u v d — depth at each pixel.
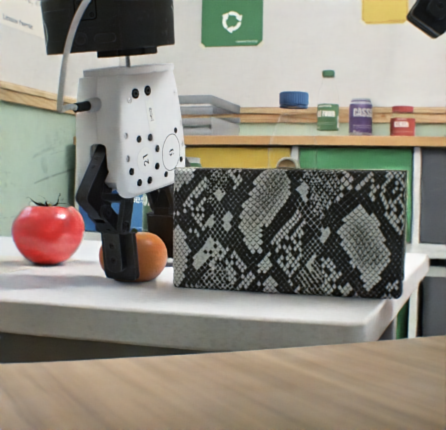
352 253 0.635
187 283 0.681
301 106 1.064
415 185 2.173
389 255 0.627
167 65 0.671
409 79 2.546
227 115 2.713
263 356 0.322
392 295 0.626
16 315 0.584
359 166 2.218
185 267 0.681
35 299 0.586
